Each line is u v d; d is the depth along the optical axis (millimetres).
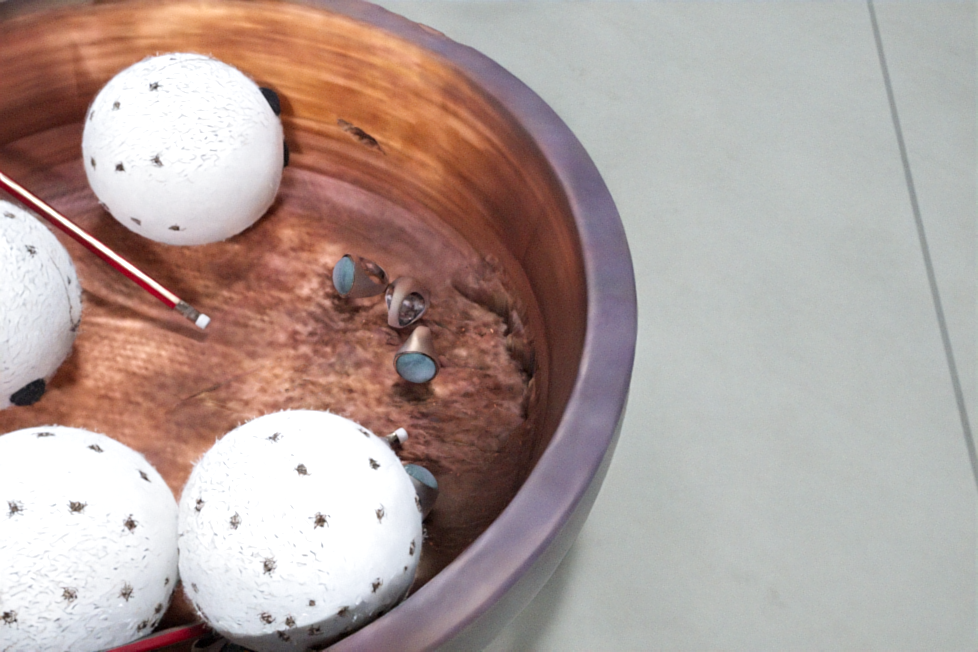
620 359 478
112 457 450
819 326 639
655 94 754
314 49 629
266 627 440
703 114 743
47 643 422
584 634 530
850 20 800
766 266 665
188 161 570
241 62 643
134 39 634
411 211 647
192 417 578
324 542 433
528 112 569
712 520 566
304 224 656
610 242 517
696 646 527
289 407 585
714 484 578
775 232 681
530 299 581
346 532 437
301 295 626
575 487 441
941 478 581
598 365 476
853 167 714
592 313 493
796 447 591
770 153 721
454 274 629
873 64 772
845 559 554
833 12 805
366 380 596
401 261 639
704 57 777
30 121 641
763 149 723
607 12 806
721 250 672
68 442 446
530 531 430
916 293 653
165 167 569
